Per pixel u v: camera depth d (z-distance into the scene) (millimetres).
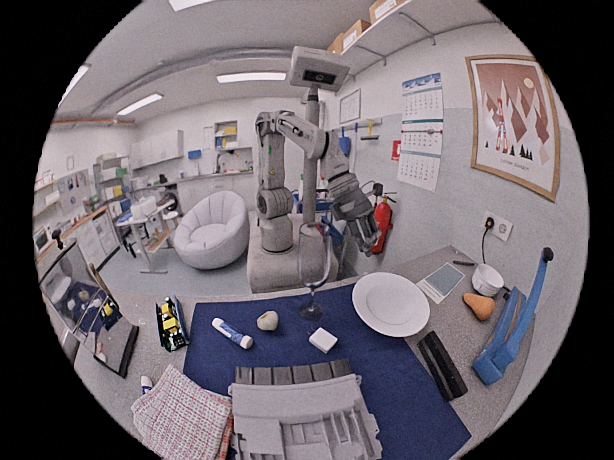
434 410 74
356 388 142
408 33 331
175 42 426
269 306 337
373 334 268
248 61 1341
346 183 258
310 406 119
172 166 2839
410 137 768
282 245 472
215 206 1943
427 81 492
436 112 535
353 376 161
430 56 374
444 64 332
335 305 348
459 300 303
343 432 82
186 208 2901
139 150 2059
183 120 2474
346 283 420
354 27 509
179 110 2311
